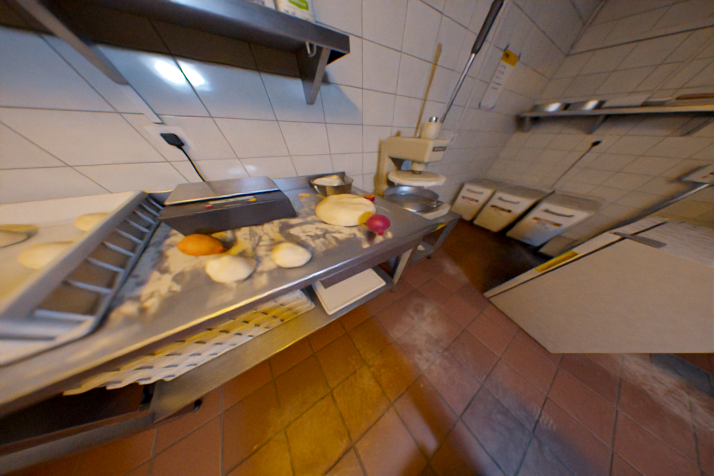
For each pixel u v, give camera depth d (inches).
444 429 24.57
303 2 14.66
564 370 31.14
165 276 12.63
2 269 12.41
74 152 16.55
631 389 29.05
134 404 23.35
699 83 37.10
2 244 14.43
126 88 15.38
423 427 24.68
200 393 22.14
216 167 23.37
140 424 18.86
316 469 21.40
